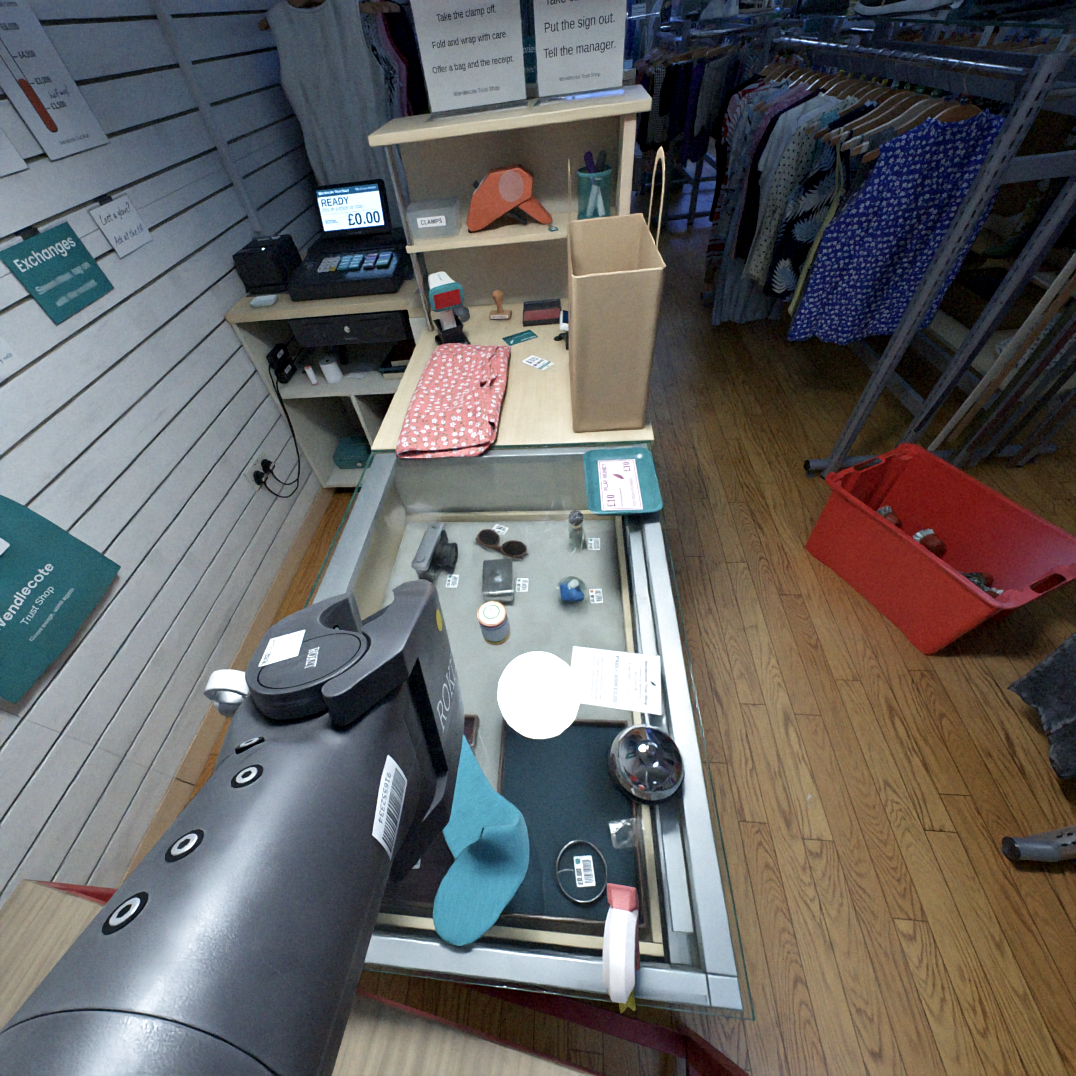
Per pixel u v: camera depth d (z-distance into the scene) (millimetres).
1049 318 1370
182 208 1441
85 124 1148
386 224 1633
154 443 1339
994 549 1498
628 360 825
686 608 1688
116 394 1228
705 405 2468
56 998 84
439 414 979
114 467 1222
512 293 1379
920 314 1479
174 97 1415
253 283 1656
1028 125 1152
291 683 159
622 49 949
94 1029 78
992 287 2046
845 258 1587
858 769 1298
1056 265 2935
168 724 1378
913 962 1042
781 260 1916
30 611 988
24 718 1028
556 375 1103
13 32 1001
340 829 126
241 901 100
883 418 2245
